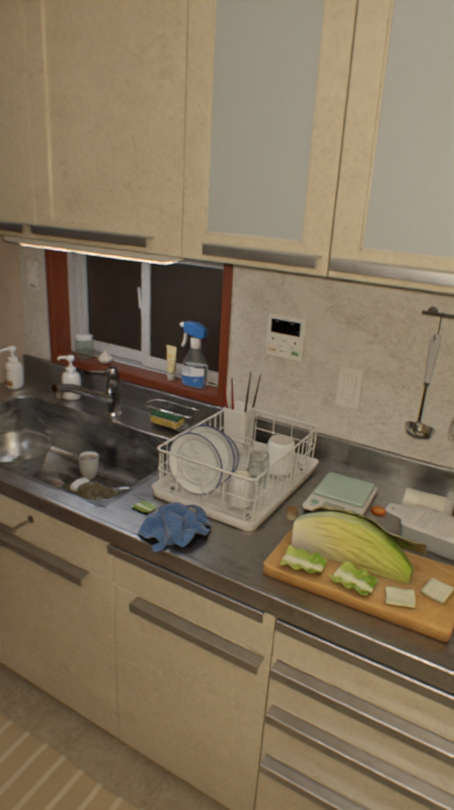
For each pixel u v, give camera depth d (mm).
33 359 2254
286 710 1256
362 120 1067
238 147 1218
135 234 1416
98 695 1635
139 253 1563
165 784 1622
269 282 1646
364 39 1023
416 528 1311
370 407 1600
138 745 1607
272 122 1164
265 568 1202
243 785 1415
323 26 1056
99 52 1324
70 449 2073
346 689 1154
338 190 1129
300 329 1628
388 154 1069
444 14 955
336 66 1062
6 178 1599
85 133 1413
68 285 2164
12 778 1605
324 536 1223
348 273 1169
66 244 1691
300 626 1123
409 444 1573
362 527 1173
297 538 1255
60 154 1474
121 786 1609
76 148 1441
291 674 1185
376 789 1188
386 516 1454
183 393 1922
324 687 1157
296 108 1131
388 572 1178
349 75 1061
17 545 1566
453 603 1115
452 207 1040
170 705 1471
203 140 1247
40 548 1559
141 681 1505
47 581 1593
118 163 1389
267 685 1265
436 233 1067
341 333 1580
